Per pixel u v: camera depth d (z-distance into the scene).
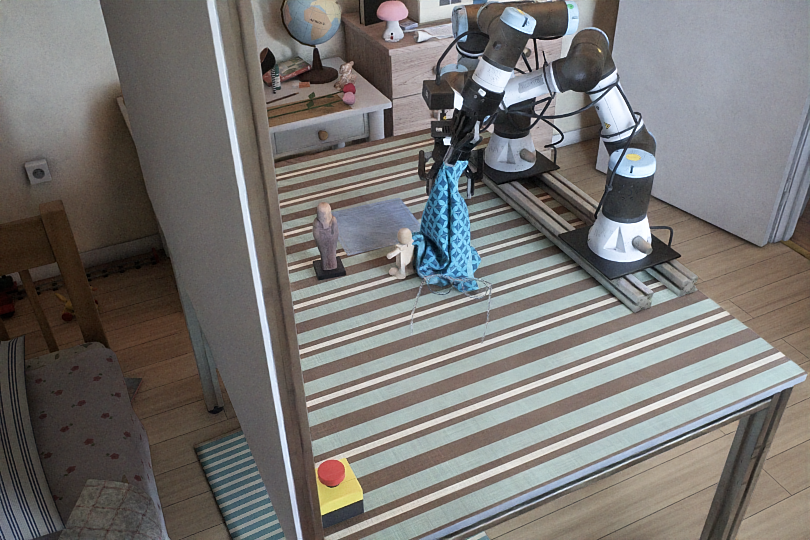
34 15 2.472
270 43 2.860
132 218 2.989
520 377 1.363
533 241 1.716
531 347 1.427
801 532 1.966
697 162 3.090
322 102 2.627
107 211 2.929
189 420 2.333
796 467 2.135
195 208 1.028
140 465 1.563
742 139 2.891
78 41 2.570
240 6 0.595
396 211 1.832
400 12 2.591
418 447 1.237
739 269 2.899
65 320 2.735
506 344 1.436
